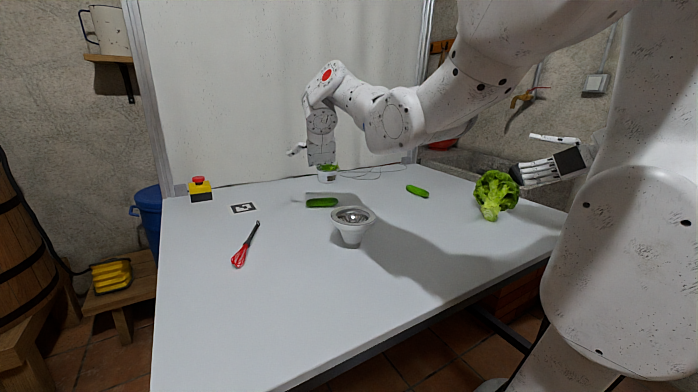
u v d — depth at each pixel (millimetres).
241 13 975
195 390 374
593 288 355
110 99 1335
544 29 222
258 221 817
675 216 287
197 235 757
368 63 1286
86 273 1506
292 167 1262
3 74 1143
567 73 1357
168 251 682
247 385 382
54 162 1303
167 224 811
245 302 528
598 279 349
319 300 539
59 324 1380
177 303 521
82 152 1342
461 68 301
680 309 295
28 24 1135
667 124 315
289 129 1197
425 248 726
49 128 1261
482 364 1281
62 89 1241
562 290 385
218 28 962
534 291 1574
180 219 843
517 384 523
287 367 408
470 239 776
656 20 304
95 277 1238
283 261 655
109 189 1439
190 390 374
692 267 283
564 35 227
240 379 390
